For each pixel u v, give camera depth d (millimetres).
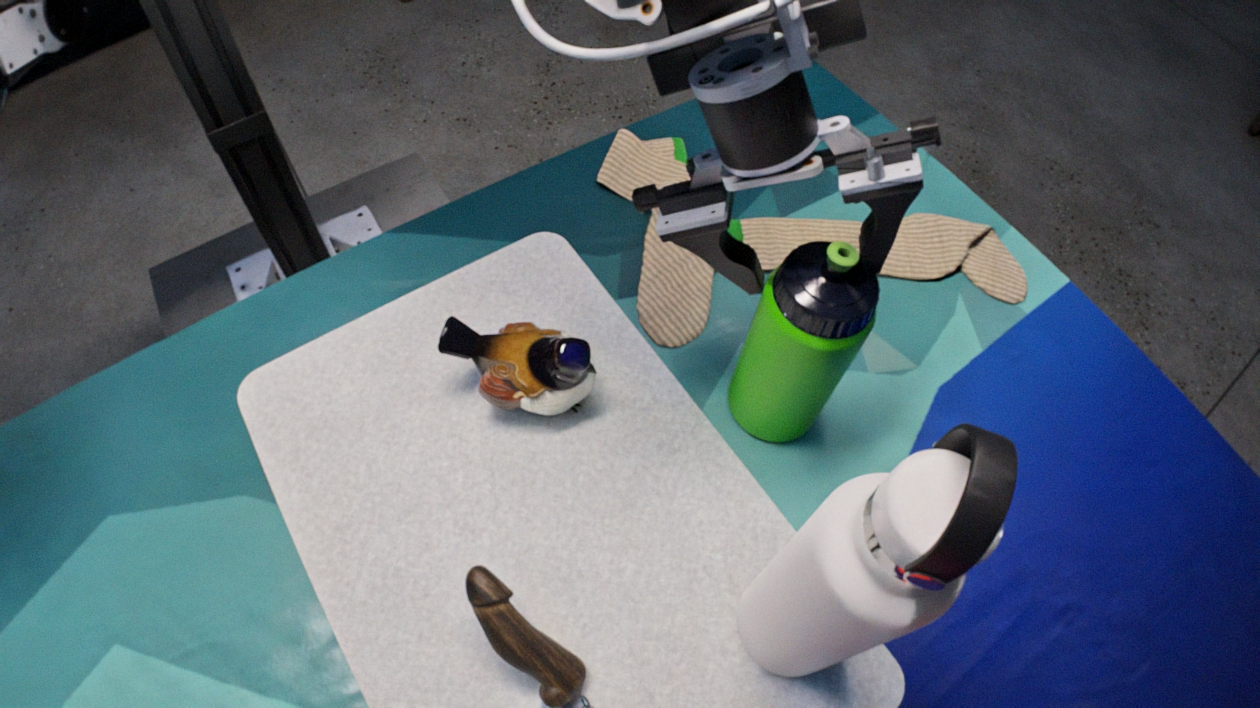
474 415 543
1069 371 577
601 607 468
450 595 470
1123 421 551
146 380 556
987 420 551
